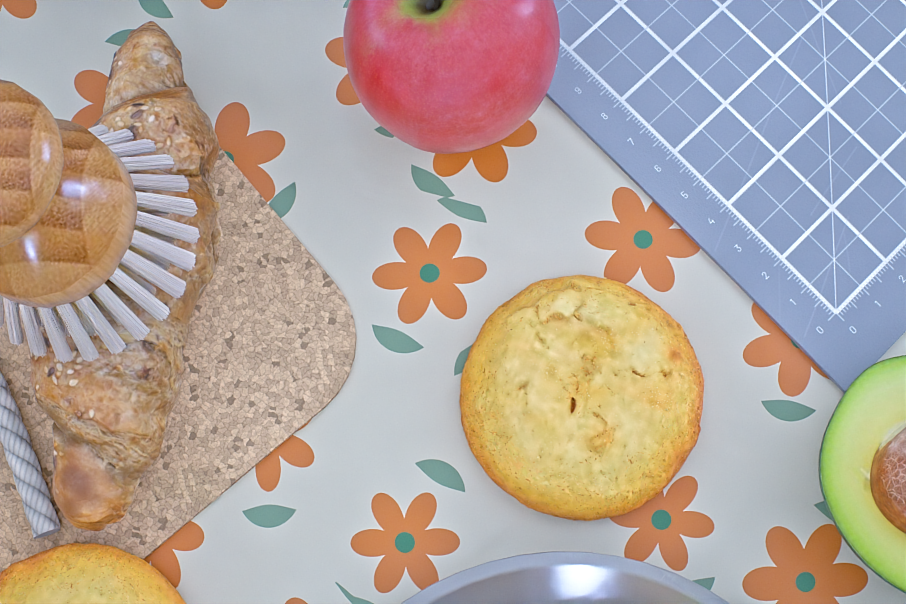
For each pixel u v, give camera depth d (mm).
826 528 436
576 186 462
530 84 419
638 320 425
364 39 414
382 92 415
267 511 439
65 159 360
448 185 463
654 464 423
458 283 455
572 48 470
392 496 440
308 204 462
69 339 410
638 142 462
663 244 457
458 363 449
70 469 413
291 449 444
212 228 434
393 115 420
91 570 414
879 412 416
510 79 411
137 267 384
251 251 456
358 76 421
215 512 439
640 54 469
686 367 428
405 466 442
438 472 442
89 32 477
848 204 457
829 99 465
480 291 454
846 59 468
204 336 449
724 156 461
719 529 436
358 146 466
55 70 474
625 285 441
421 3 418
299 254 455
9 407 437
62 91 472
